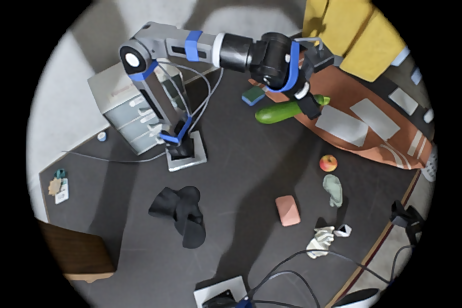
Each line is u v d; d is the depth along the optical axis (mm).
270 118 448
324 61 306
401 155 663
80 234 452
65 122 640
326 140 726
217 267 518
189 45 288
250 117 793
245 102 836
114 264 511
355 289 1183
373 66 476
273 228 572
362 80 935
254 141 732
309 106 376
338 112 806
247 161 688
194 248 539
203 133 750
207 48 286
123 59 319
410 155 671
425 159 688
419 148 718
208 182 647
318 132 751
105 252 513
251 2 801
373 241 543
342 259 522
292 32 1159
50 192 603
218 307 340
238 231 568
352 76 948
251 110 812
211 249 542
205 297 465
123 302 460
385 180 649
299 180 651
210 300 439
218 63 298
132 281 491
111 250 531
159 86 444
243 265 521
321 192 629
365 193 625
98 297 458
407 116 816
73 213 582
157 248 540
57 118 605
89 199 610
